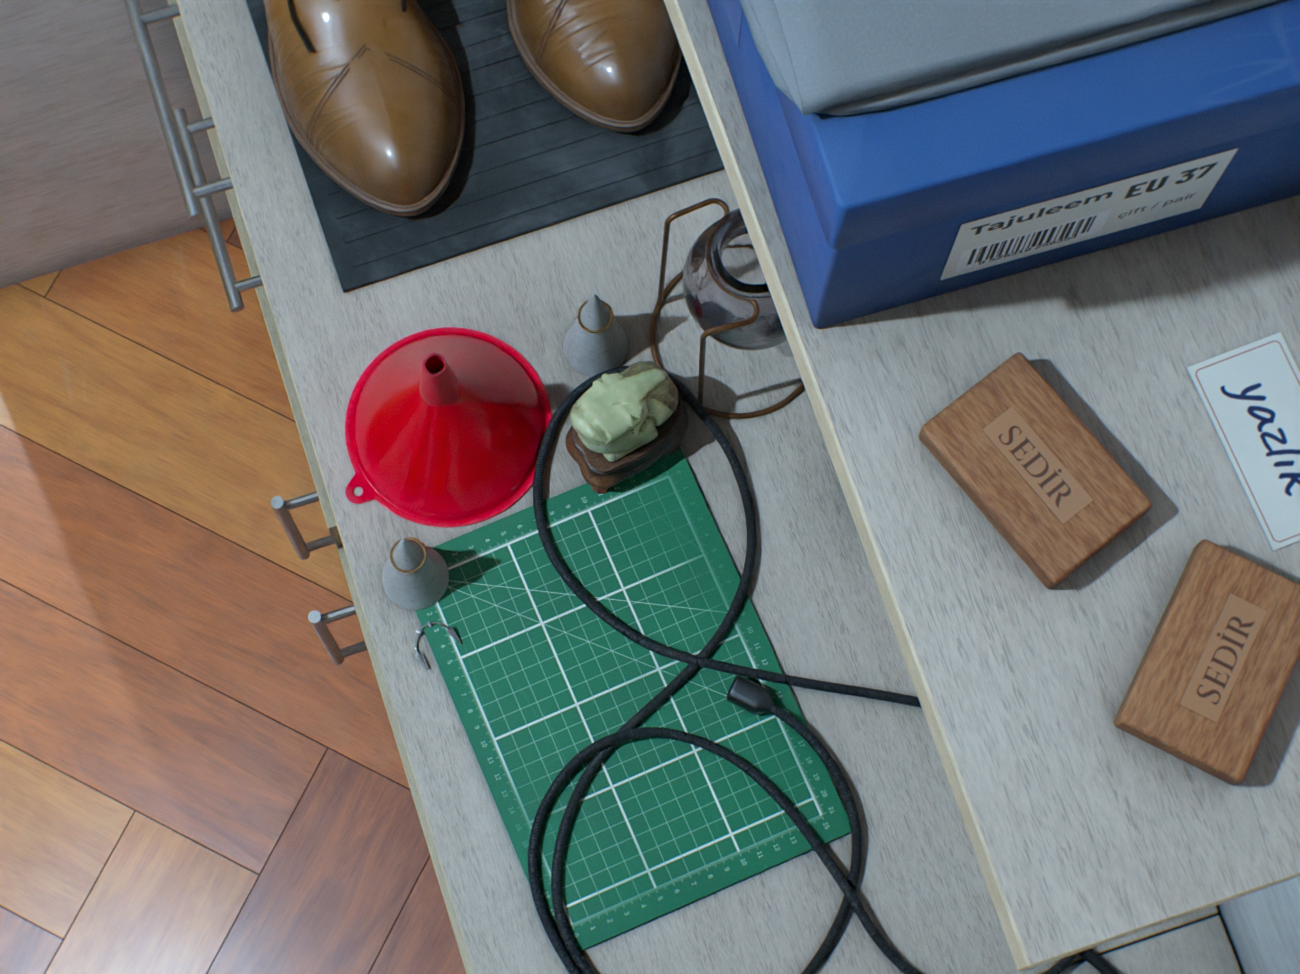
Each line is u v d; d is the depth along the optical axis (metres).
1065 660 0.774
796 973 1.250
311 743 2.169
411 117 1.328
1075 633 0.776
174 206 2.238
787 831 1.267
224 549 2.218
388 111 1.325
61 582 2.209
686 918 1.258
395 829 2.149
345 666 2.189
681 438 1.306
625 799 1.271
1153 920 0.752
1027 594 0.779
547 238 1.359
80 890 2.134
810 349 0.802
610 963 1.252
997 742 0.766
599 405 1.253
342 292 1.350
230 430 2.248
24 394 2.257
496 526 1.311
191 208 1.471
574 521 1.312
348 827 2.149
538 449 1.321
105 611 2.202
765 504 1.318
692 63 0.838
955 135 0.692
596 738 1.280
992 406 0.784
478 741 1.279
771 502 1.318
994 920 1.258
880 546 0.784
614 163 1.367
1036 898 0.753
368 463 1.313
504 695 1.286
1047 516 0.774
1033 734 0.767
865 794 1.275
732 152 0.821
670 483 1.318
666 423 1.295
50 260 2.262
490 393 1.285
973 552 0.783
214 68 1.387
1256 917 1.203
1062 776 0.764
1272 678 0.760
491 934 1.255
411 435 1.278
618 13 1.342
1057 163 0.702
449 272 1.354
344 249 1.353
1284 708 0.770
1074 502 0.775
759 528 1.314
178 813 2.152
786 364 1.340
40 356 2.267
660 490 1.317
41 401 2.255
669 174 1.366
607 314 1.288
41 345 2.270
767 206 0.815
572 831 1.267
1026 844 0.758
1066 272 0.809
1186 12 0.700
